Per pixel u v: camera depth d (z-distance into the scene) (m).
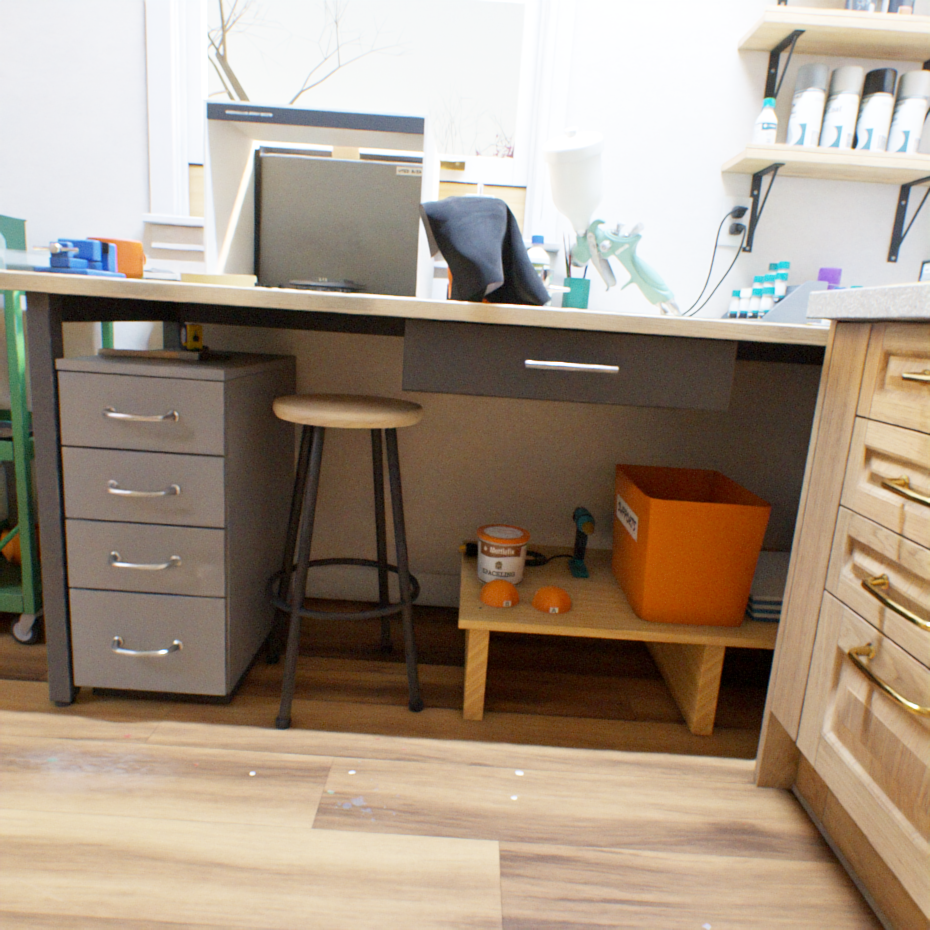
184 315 1.712
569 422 1.825
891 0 1.543
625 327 1.122
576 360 1.178
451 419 1.826
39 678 1.431
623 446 1.836
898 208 1.706
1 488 1.777
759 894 1.002
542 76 1.657
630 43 1.641
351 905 0.937
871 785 0.914
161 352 1.343
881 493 0.934
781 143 1.682
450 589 1.908
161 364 1.233
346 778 1.190
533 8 1.654
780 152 1.537
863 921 0.967
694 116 1.671
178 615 1.297
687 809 1.171
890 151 1.605
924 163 1.539
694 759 1.310
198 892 0.940
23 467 1.437
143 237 1.740
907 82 1.567
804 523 1.132
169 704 1.371
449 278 1.249
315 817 1.094
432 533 1.890
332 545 1.900
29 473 1.453
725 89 1.659
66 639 1.308
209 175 1.304
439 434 1.835
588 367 1.137
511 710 1.433
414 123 1.270
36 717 1.300
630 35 1.637
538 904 0.959
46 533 1.265
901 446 0.894
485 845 1.060
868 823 0.909
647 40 1.639
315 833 1.060
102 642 1.310
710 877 1.027
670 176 1.699
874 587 0.867
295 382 1.697
